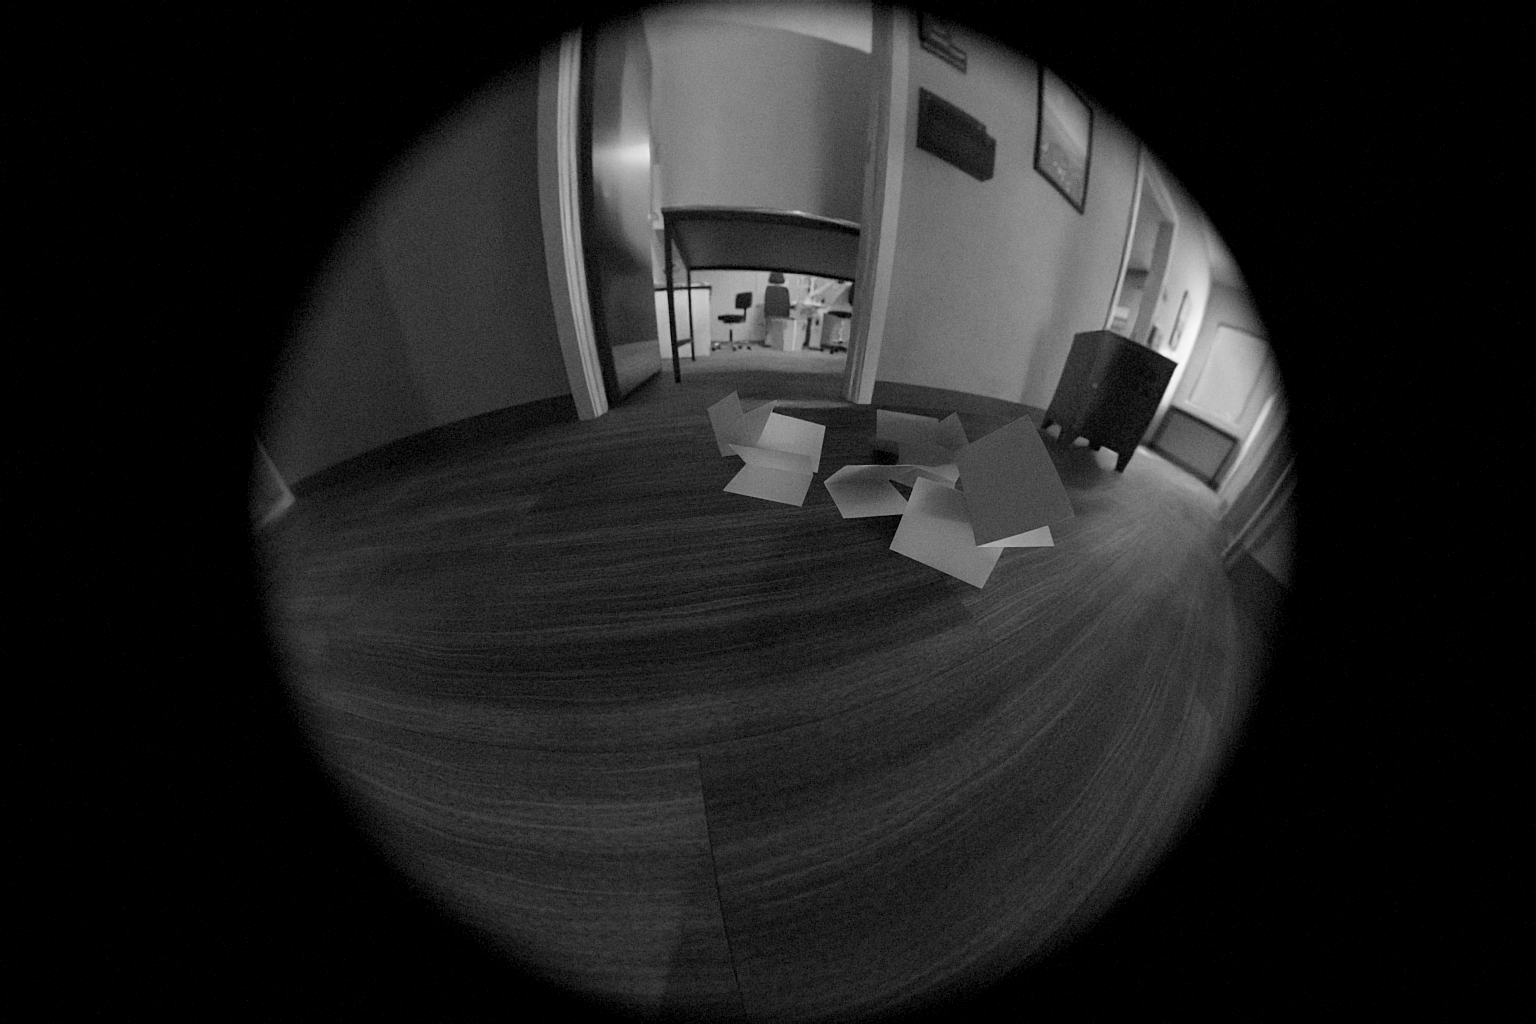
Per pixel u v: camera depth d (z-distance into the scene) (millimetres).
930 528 322
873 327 841
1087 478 652
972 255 700
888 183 518
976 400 1140
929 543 325
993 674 206
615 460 547
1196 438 1455
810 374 1619
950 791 133
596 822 110
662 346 2521
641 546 341
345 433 428
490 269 434
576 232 491
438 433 638
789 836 119
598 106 287
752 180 736
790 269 1859
